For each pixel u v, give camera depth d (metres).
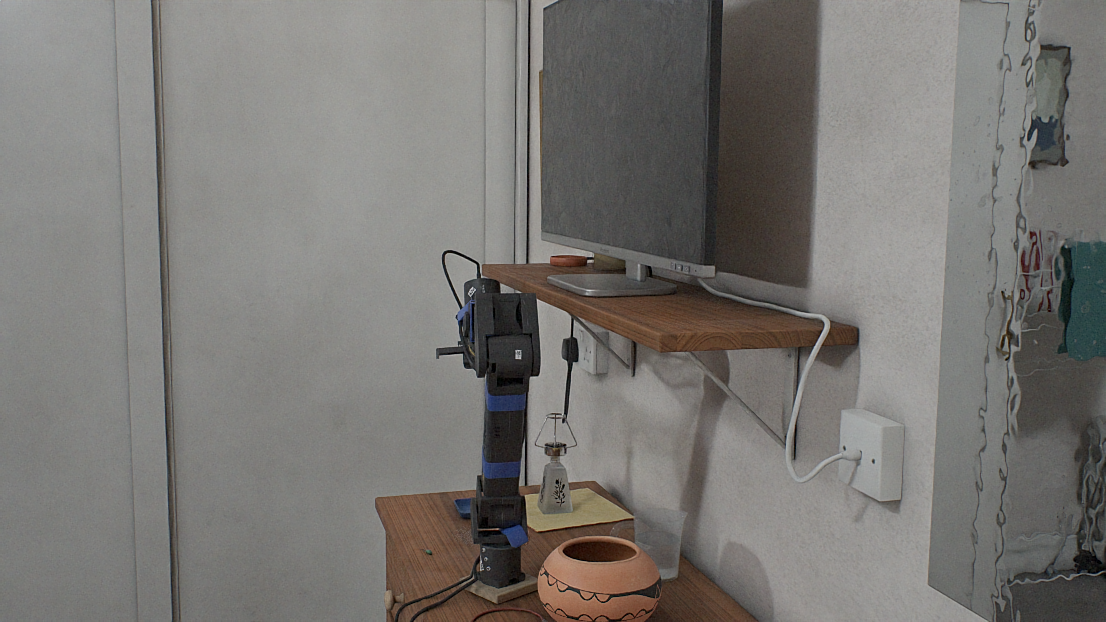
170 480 2.556
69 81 2.374
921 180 1.169
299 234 2.581
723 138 1.632
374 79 2.587
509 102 2.680
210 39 2.471
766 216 1.508
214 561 2.616
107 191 2.423
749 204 1.556
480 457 2.778
